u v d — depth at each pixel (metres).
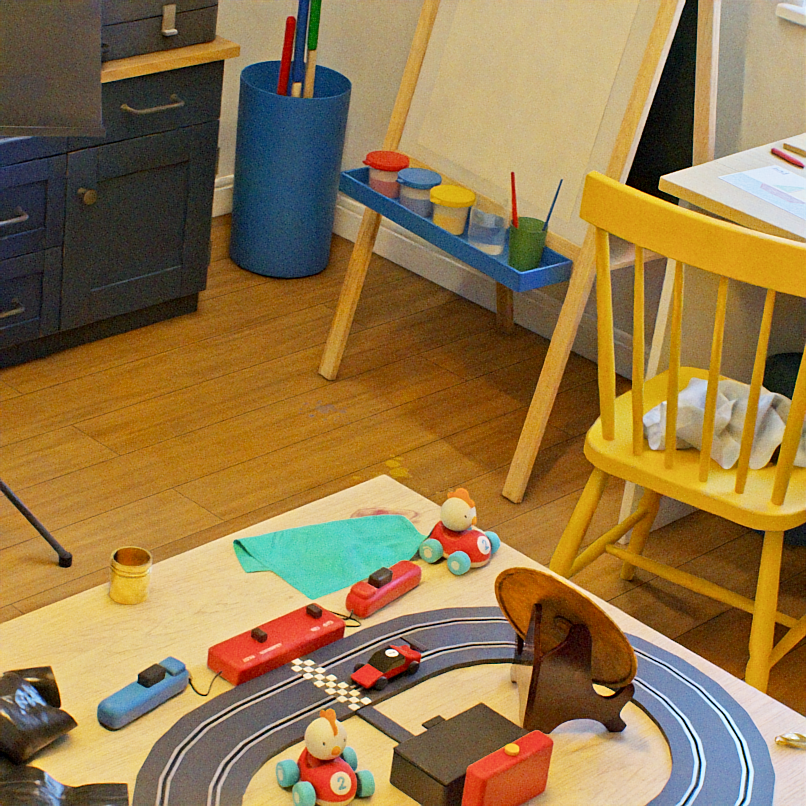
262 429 4.422
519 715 2.672
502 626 2.837
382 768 2.554
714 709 2.726
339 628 2.758
